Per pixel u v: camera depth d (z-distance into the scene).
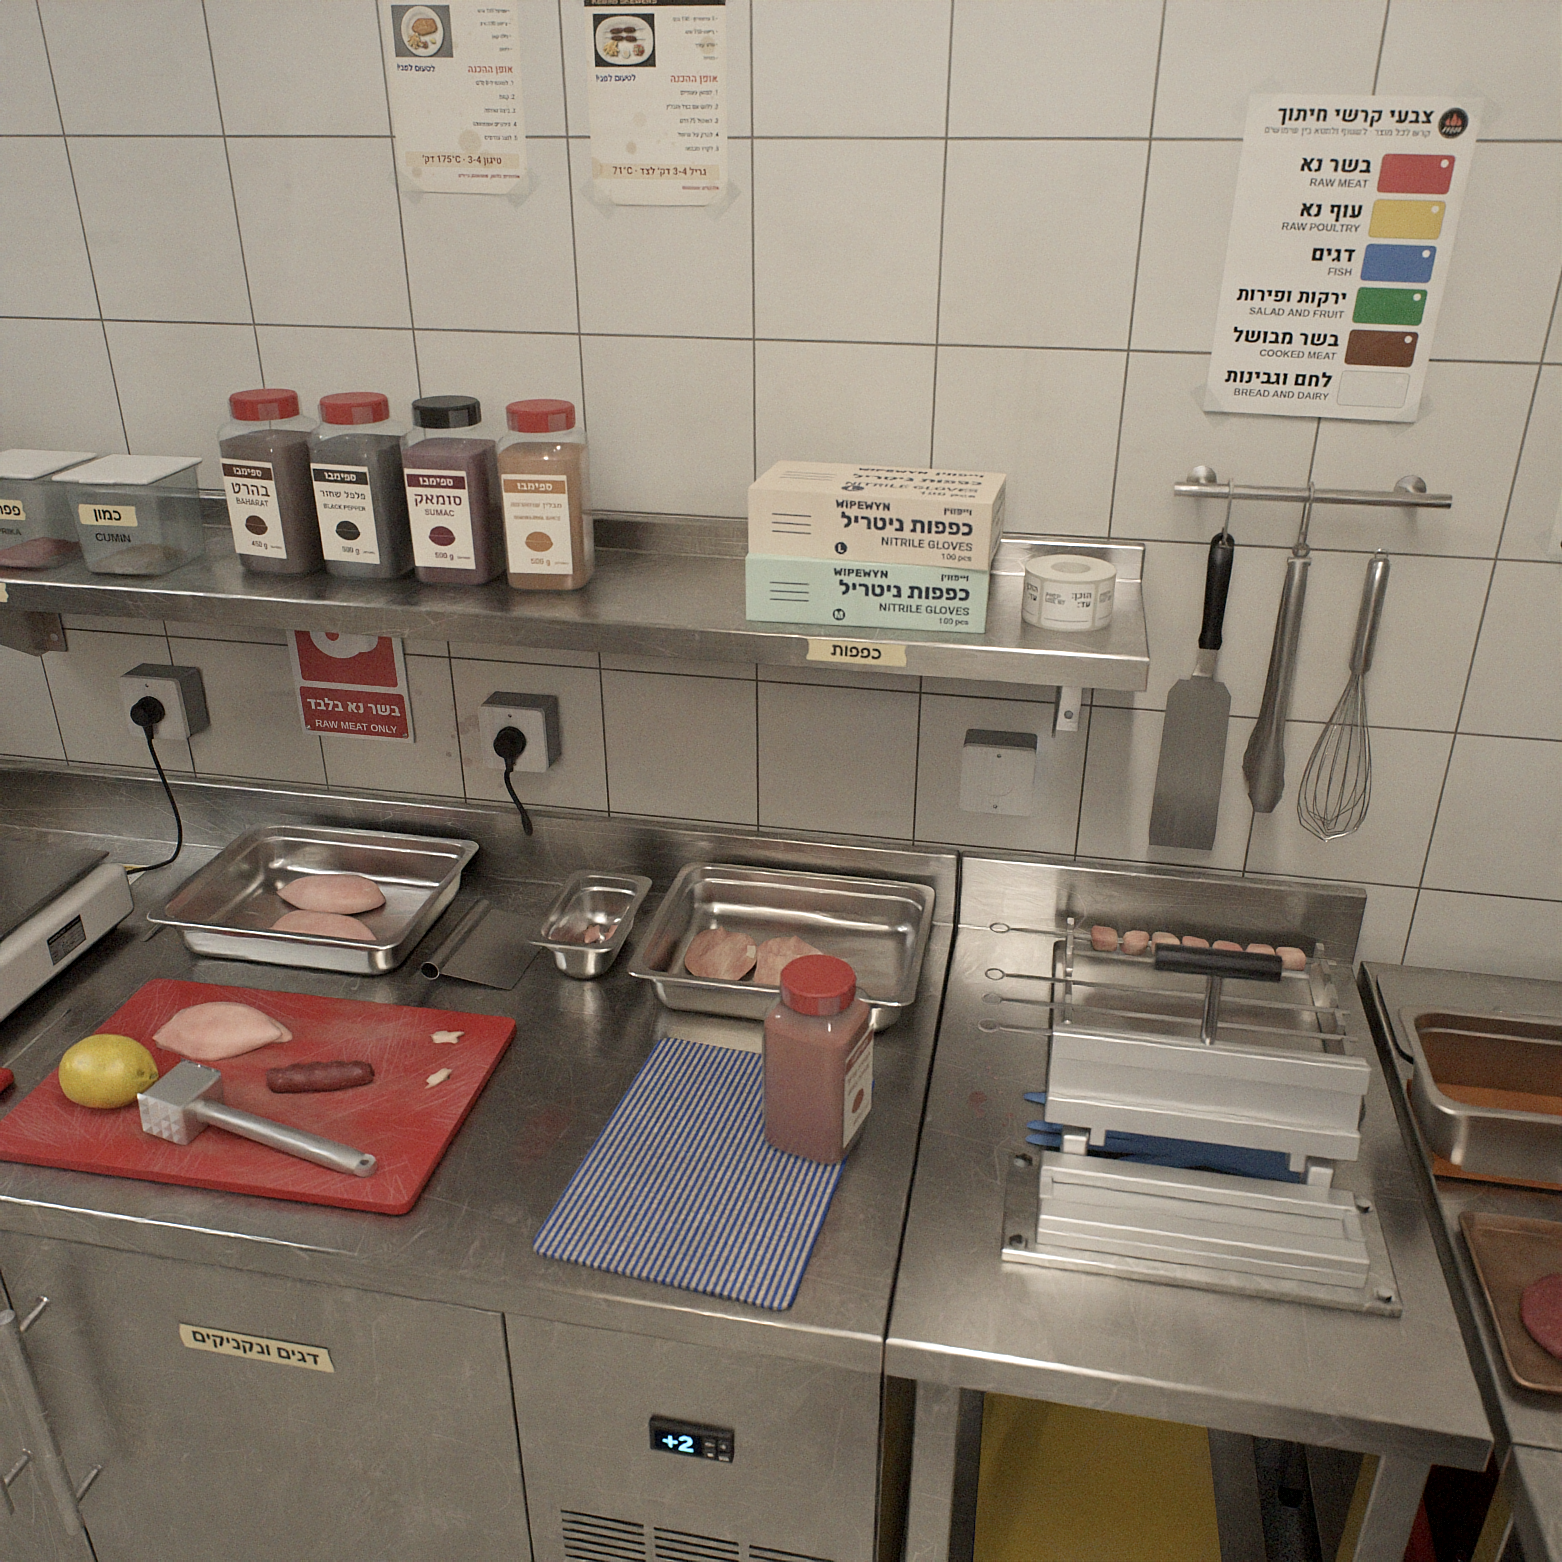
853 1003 1.337
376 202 1.529
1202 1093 1.275
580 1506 1.329
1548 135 1.287
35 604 1.529
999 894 1.713
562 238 1.506
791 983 1.284
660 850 1.784
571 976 1.633
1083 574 1.368
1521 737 1.532
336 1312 1.277
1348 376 1.403
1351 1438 1.099
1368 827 1.612
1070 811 1.678
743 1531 1.296
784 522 1.362
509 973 1.642
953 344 1.472
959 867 1.742
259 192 1.550
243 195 1.555
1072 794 1.668
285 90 1.496
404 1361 1.288
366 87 1.478
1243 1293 1.197
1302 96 1.307
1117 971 1.650
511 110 1.458
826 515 1.348
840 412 1.527
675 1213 1.281
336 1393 1.328
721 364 1.530
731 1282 1.206
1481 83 1.280
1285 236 1.361
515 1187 1.319
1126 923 1.695
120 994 1.608
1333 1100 1.253
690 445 1.577
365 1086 1.433
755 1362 1.196
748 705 1.703
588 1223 1.270
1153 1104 1.286
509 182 1.490
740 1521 1.291
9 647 1.798
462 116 1.470
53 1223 1.303
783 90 1.399
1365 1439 1.096
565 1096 1.441
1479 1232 1.264
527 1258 1.237
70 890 1.655
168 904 1.670
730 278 1.489
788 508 1.355
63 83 1.541
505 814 1.808
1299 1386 1.113
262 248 1.577
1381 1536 1.179
